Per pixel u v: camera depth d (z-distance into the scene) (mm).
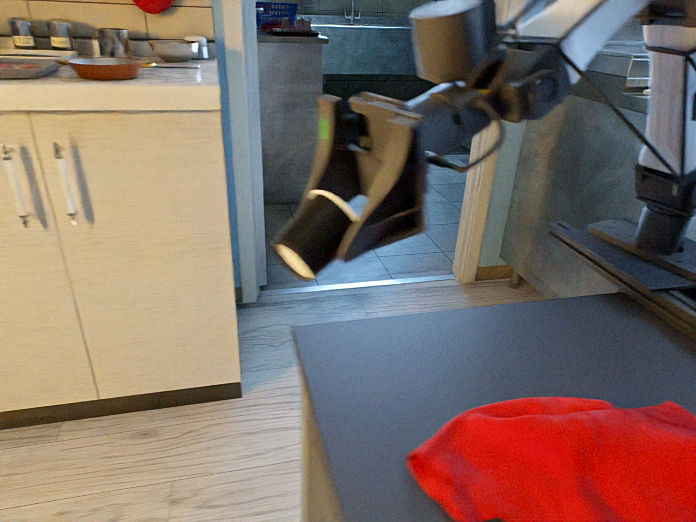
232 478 1252
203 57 1477
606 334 634
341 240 411
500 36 430
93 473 1253
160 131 1079
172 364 1354
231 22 1524
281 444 1353
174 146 1099
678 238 730
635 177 721
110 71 1032
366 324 635
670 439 435
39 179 1068
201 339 1339
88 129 1045
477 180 1982
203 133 1101
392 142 383
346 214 409
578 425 443
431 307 1997
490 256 2159
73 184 1088
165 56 1351
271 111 2724
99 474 1251
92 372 1316
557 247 1766
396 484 424
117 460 1290
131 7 1449
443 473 426
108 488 1216
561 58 469
